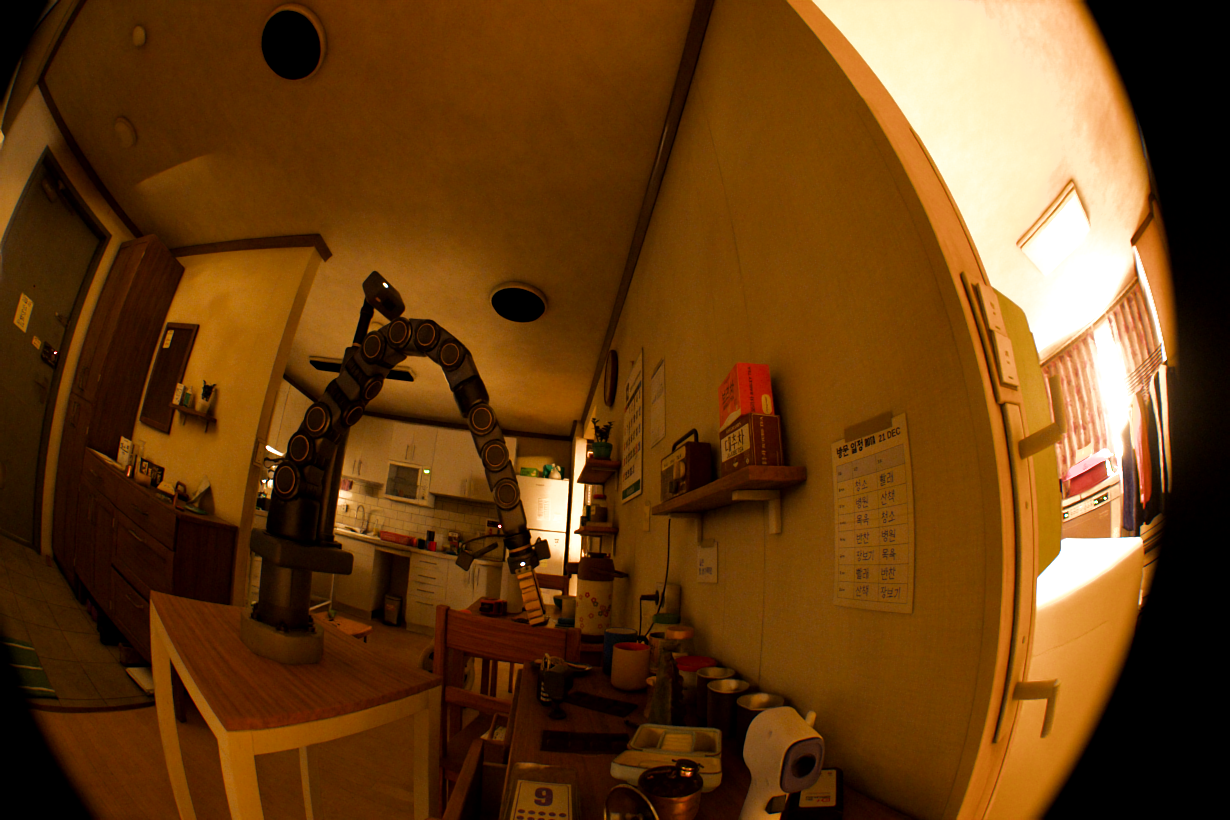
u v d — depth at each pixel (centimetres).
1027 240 94.6
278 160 132.8
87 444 90.3
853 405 37.4
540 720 48.4
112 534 79.0
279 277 174.4
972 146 80.7
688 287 104.6
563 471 449.7
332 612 235.6
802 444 47.5
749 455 49.8
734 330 73.5
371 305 77.2
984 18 36.2
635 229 171.7
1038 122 46.3
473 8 88.4
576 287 215.8
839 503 37.6
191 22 59.5
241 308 166.6
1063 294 105.5
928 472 24.6
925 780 11.8
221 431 142.7
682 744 33.4
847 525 35.4
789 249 53.2
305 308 251.9
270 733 25.3
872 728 21.8
